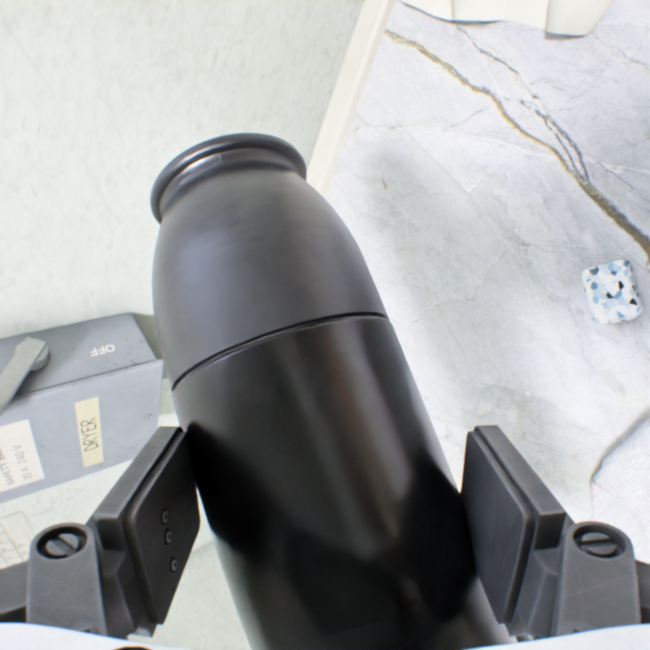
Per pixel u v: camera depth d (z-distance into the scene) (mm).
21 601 55
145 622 76
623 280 237
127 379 428
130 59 316
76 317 447
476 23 283
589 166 253
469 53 293
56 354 409
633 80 220
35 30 253
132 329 470
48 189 342
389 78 349
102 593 57
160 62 333
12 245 350
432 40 311
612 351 265
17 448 384
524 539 74
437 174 336
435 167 336
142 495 79
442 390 374
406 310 387
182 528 99
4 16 230
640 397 255
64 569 59
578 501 298
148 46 318
